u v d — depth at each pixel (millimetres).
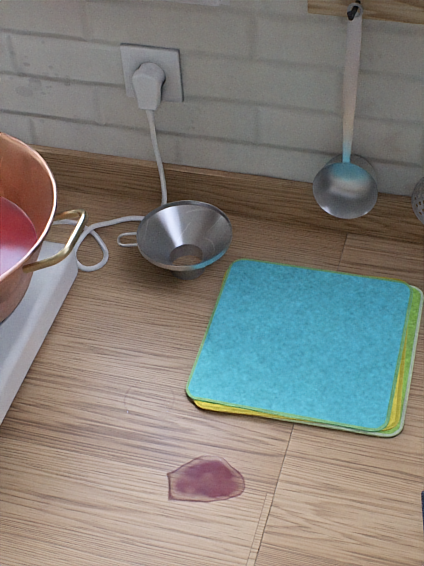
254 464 1252
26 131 1575
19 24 1442
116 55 1432
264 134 1454
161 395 1332
